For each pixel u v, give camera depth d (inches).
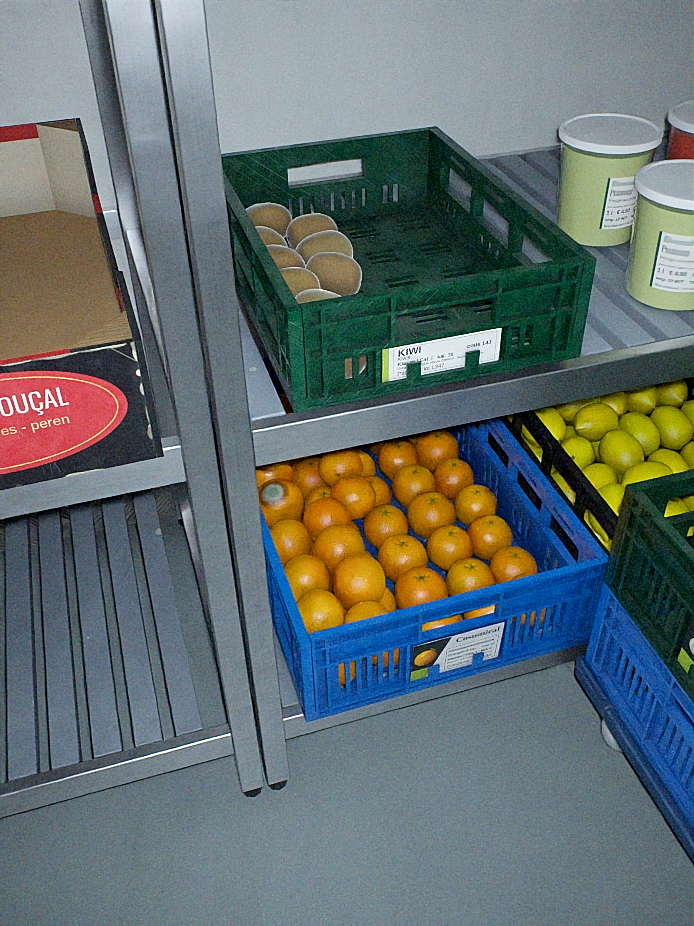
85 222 46.41
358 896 42.49
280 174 42.65
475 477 56.07
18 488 30.80
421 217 45.31
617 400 59.17
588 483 47.13
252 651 39.43
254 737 43.35
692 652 35.63
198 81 24.35
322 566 44.56
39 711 51.13
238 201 37.17
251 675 41.19
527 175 50.60
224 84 47.12
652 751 40.15
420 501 51.19
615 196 41.30
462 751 48.48
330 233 39.83
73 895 42.83
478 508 51.42
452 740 49.02
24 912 42.25
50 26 43.12
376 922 41.53
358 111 50.12
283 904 42.27
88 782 41.89
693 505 51.53
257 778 45.56
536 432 52.02
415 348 32.55
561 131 41.31
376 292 30.70
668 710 38.00
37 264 42.70
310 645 39.44
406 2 47.33
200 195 26.29
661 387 60.58
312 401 32.36
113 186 47.92
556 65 51.94
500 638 43.75
